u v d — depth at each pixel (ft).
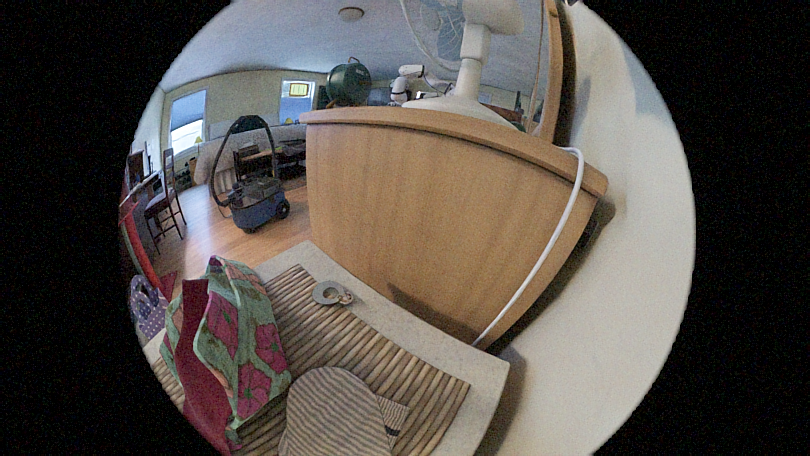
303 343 0.422
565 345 0.354
